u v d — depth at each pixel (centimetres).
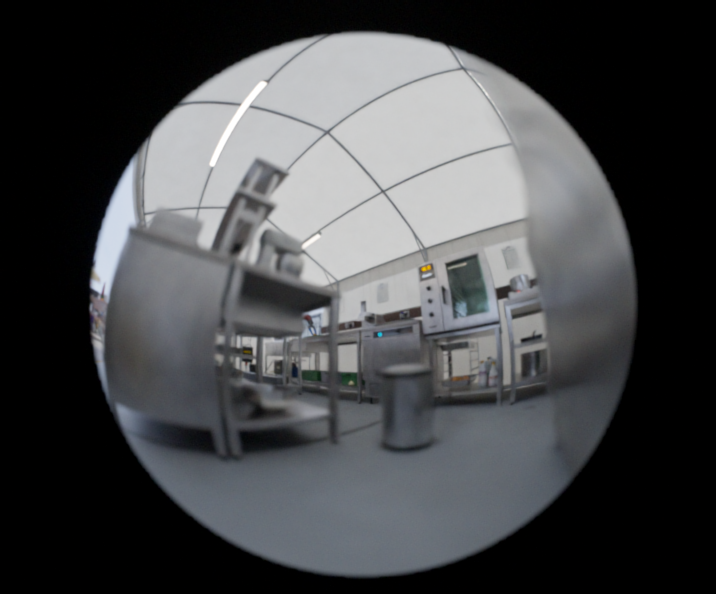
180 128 50.2
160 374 38.5
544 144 11.0
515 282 152.0
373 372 216.6
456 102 100.1
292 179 234.1
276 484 42.2
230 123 88.7
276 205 94.2
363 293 362.2
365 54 49.7
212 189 182.8
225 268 70.4
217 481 29.4
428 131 146.0
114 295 22.9
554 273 34.3
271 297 114.8
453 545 10.2
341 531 22.2
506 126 13.2
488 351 206.4
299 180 234.7
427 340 202.9
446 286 178.9
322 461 68.8
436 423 120.0
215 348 61.5
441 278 183.9
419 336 190.9
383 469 62.0
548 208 16.8
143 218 115.7
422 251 298.3
